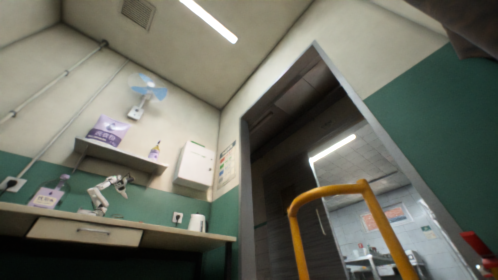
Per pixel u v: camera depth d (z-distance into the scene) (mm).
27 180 1167
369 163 4449
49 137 1359
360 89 1022
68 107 1553
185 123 2324
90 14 1931
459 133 631
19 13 1475
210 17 1953
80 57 1882
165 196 1667
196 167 1881
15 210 736
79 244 826
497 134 562
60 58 1740
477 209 536
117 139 1538
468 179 573
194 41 2176
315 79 2634
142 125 1913
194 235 1131
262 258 2737
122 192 1227
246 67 2451
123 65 2168
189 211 1735
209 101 2847
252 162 3846
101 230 848
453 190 589
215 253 1505
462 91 669
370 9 1208
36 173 1211
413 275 996
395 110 829
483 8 425
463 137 619
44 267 1026
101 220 888
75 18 1952
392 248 1101
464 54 465
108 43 2148
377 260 3312
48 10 1735
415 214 5064
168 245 1295
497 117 576
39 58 1618
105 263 1189
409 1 628
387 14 1081
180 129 2216
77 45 1936
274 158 3463
